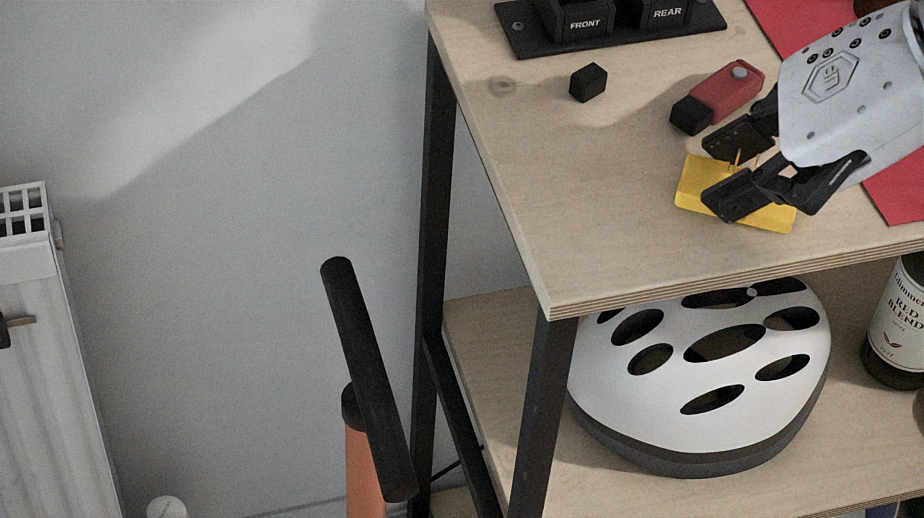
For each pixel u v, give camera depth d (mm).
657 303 1208
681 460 1230
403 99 1189
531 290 1389
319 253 1309
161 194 1197
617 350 1200
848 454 1277
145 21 1057
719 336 1362
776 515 1231
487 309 1371
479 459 1277
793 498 1244
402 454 1101
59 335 1149
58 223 1092
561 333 923
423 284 1315
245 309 1341
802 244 930
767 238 933
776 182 883
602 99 1016
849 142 841
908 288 1236
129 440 1448
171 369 1379
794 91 888
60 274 1093
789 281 1270
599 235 928
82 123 1115
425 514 1638
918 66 818
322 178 1235
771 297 1236
